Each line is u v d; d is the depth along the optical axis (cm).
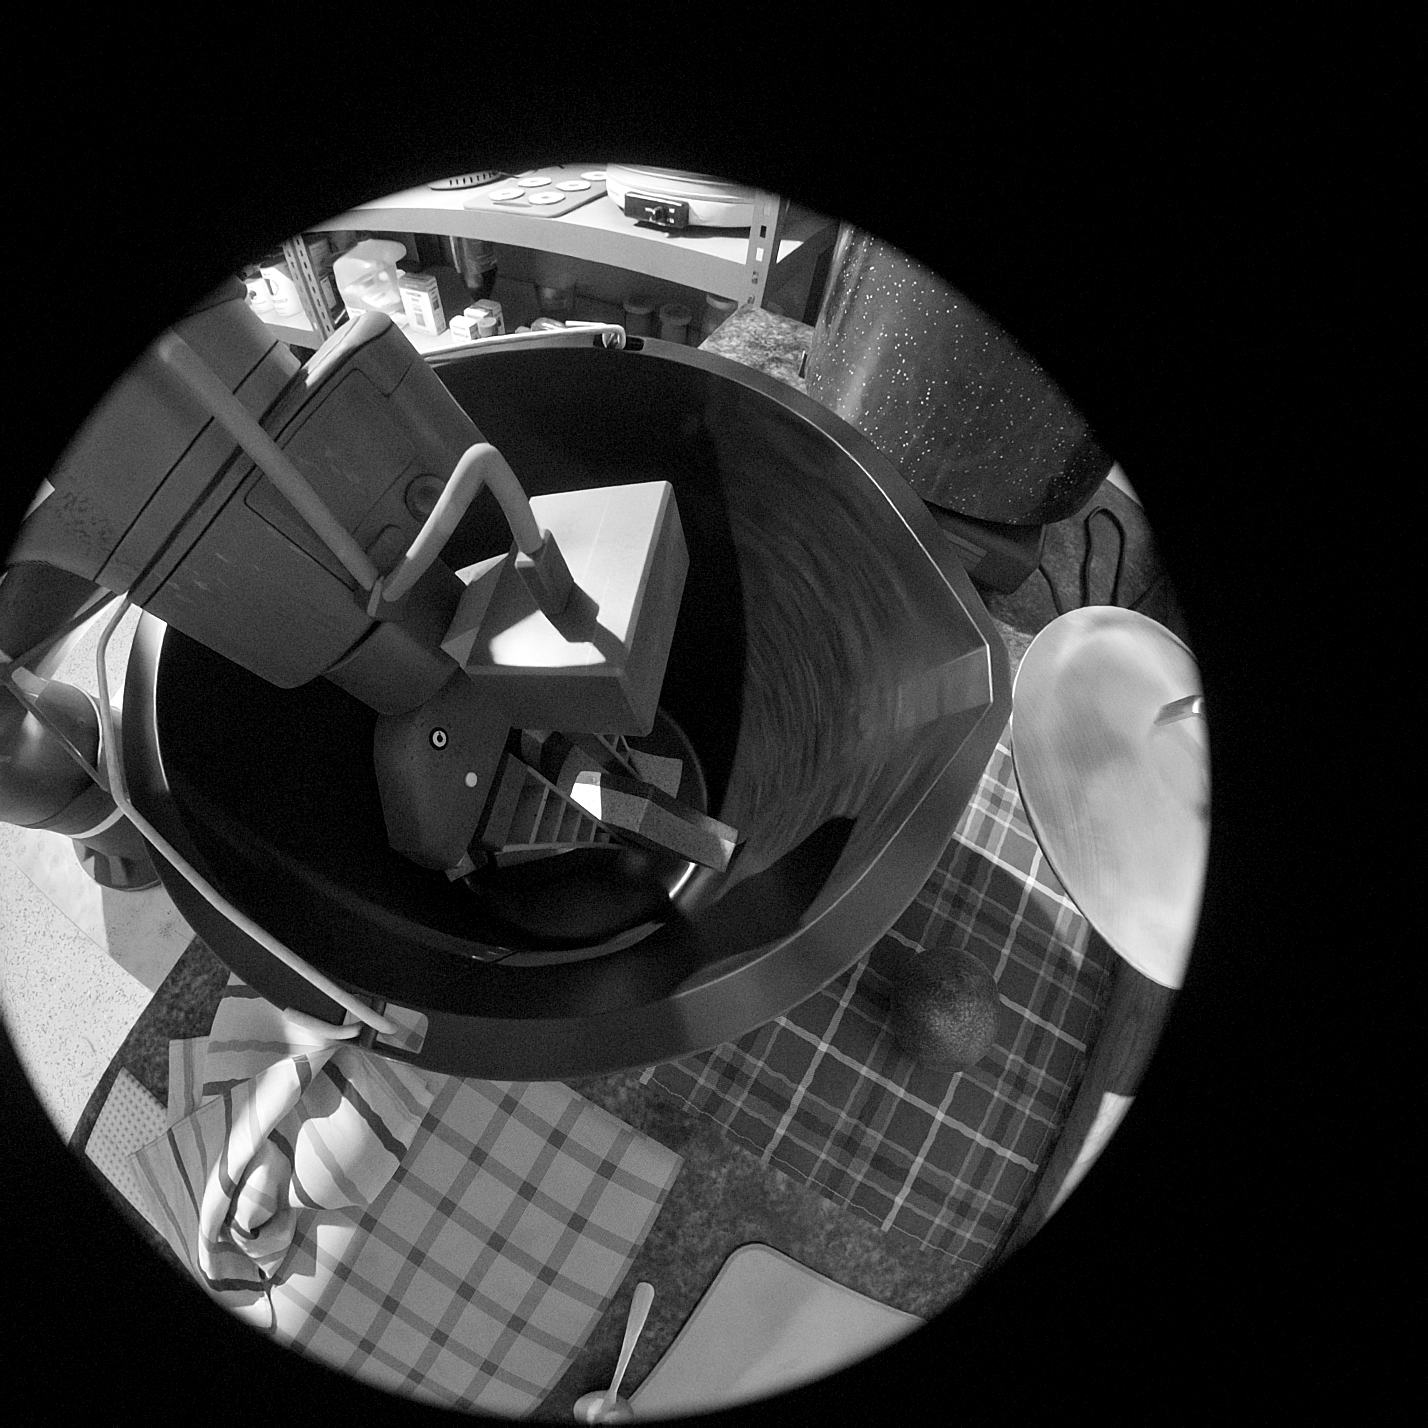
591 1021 14.8
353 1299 32.9
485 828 21.4
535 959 29.7
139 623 20.0
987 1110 36.1
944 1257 32.7
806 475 24.3
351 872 26.6
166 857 16.2
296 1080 34.9
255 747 24.0
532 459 30.1
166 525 11.1
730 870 32.4
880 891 15.8
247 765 22.9
